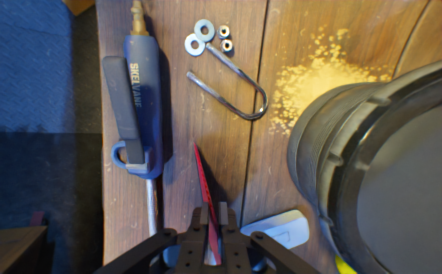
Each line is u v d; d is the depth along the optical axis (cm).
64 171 111.3
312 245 34.3
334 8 26.5
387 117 16.9
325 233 20.8
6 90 100.1
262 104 27.3
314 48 27.2
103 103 24.5
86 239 121.5
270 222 31.0
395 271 20.8
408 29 28.7
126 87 18.6
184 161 27.7
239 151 28.7
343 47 27.8
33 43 97.6
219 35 24.4
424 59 30.0
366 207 19.0
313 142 24.2
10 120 102.8
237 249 13.3
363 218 19.2
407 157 18.4
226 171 29.0
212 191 29.3
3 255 95.4
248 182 30.0
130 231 28.6
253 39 25.7
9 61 98.1
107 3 22.5
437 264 21.1
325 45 27.3
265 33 25.9
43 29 97.1
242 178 29.7
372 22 27.7
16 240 100.6
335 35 27.3
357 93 23.9
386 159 18.2
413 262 20.8
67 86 102.9
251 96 27.2
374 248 20.1
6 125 103.1
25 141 105.6
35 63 99.2
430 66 18.3
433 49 29.8
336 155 18.4
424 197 19.5
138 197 27.7
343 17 26.9
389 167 18.4
